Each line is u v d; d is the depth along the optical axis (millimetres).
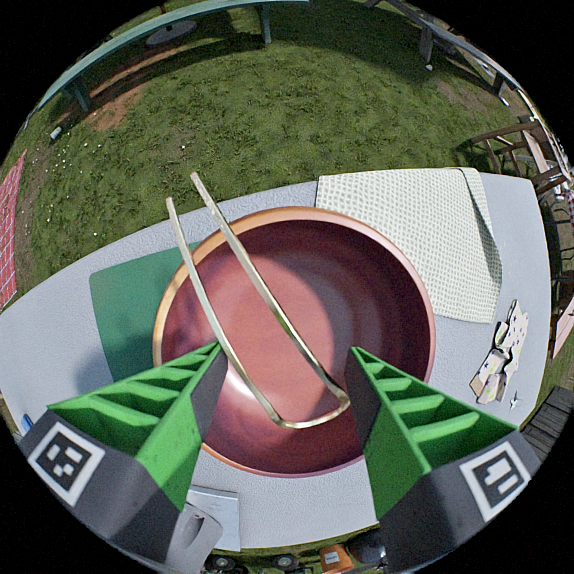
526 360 338
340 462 176
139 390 56
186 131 944
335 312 275
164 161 957
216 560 1011
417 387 66
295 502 306
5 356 241
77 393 269
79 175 908
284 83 973
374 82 1005
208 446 161
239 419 243
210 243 154
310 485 305
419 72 1020
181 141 957
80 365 269
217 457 161
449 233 296
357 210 282
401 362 231
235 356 90
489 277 306
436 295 299
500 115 1098
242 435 225
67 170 892
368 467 56
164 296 153
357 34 969
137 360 274
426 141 1045
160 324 154
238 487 297
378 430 56
